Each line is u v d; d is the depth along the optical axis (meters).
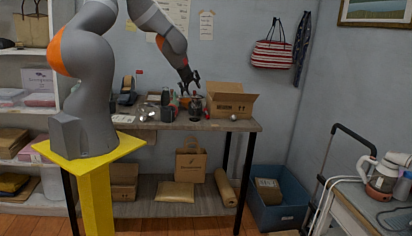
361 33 1.402
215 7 1.731
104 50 0.818
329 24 1.711
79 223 1.700
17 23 1.331
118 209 1.630
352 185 0.926
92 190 0.987
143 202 1.724
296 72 1.963
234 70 1.918
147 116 1.343
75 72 0.812
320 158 1.788
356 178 0.978
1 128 1.705
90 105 0.852
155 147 2.053
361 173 0.914
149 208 1.673
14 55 1.591
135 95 1.752
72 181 1.660
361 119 1.401
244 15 1.781
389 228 0.701
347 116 1.522
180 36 1.175
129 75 1.683
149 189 1.869
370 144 1.106
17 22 1.329
